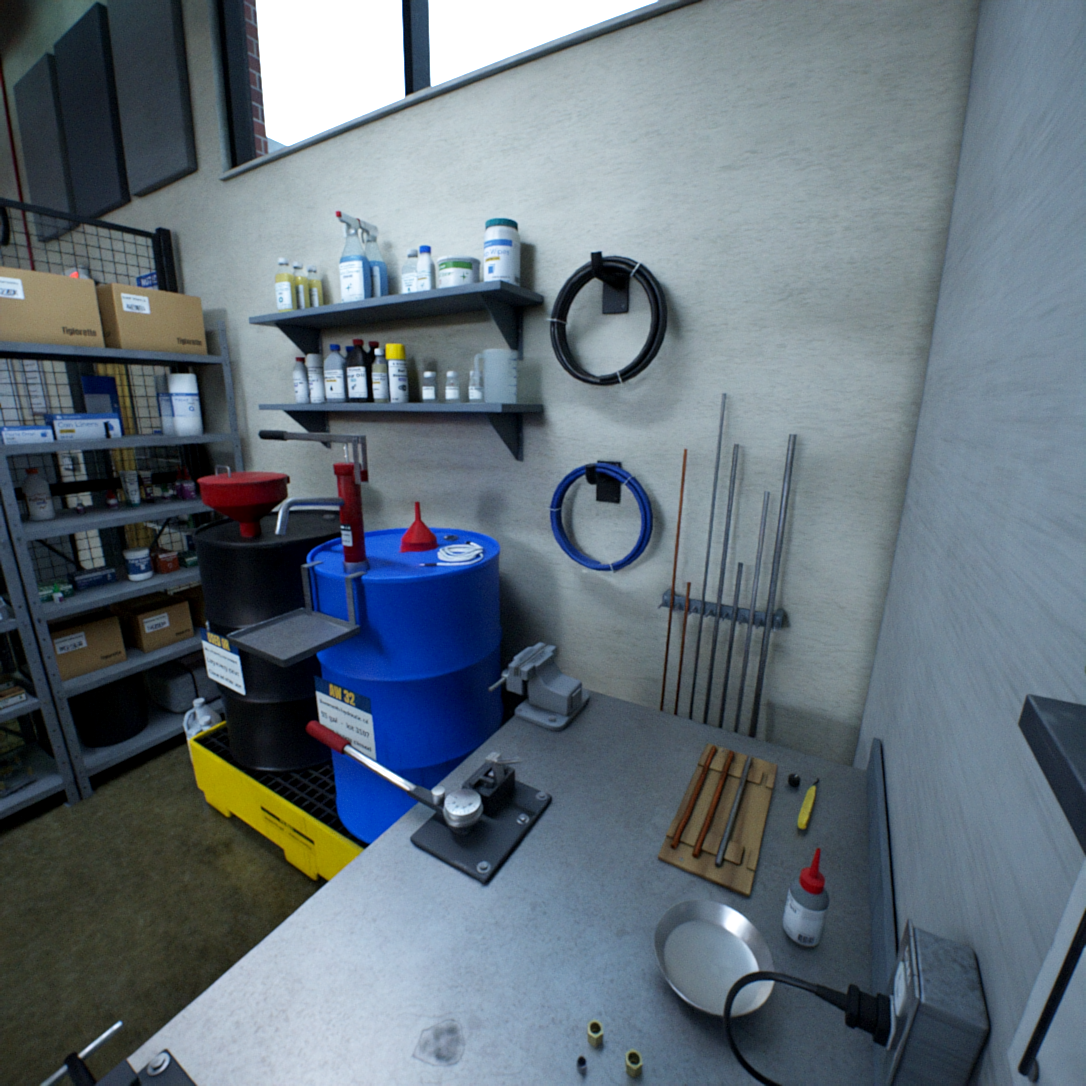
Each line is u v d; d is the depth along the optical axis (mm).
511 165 1545
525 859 821
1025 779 356
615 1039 577
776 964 659
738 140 1237
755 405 1351
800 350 1271
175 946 1517
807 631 1406
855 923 712
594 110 1390
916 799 654
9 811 1878
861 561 1302
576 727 1170
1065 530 355
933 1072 354
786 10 1129
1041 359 446
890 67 1062
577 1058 550
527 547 1821
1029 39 588
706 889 769
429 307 1655
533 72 1449
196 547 1729
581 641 1790
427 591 1361
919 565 902
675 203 1340
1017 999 306
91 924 1569
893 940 609
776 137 1196
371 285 1790
